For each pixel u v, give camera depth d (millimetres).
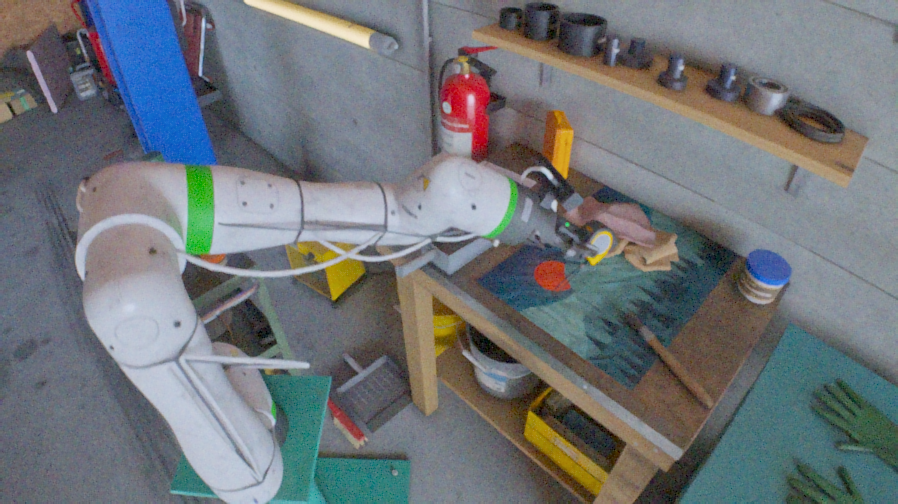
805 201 968
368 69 1921
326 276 2118
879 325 947
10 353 2007
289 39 2273
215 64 3211
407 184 768
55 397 1851
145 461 1672
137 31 1765
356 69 1983
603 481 1312
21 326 2129
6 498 1511
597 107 1256
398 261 1251
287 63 2408
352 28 1769
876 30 717
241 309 1599
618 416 882
